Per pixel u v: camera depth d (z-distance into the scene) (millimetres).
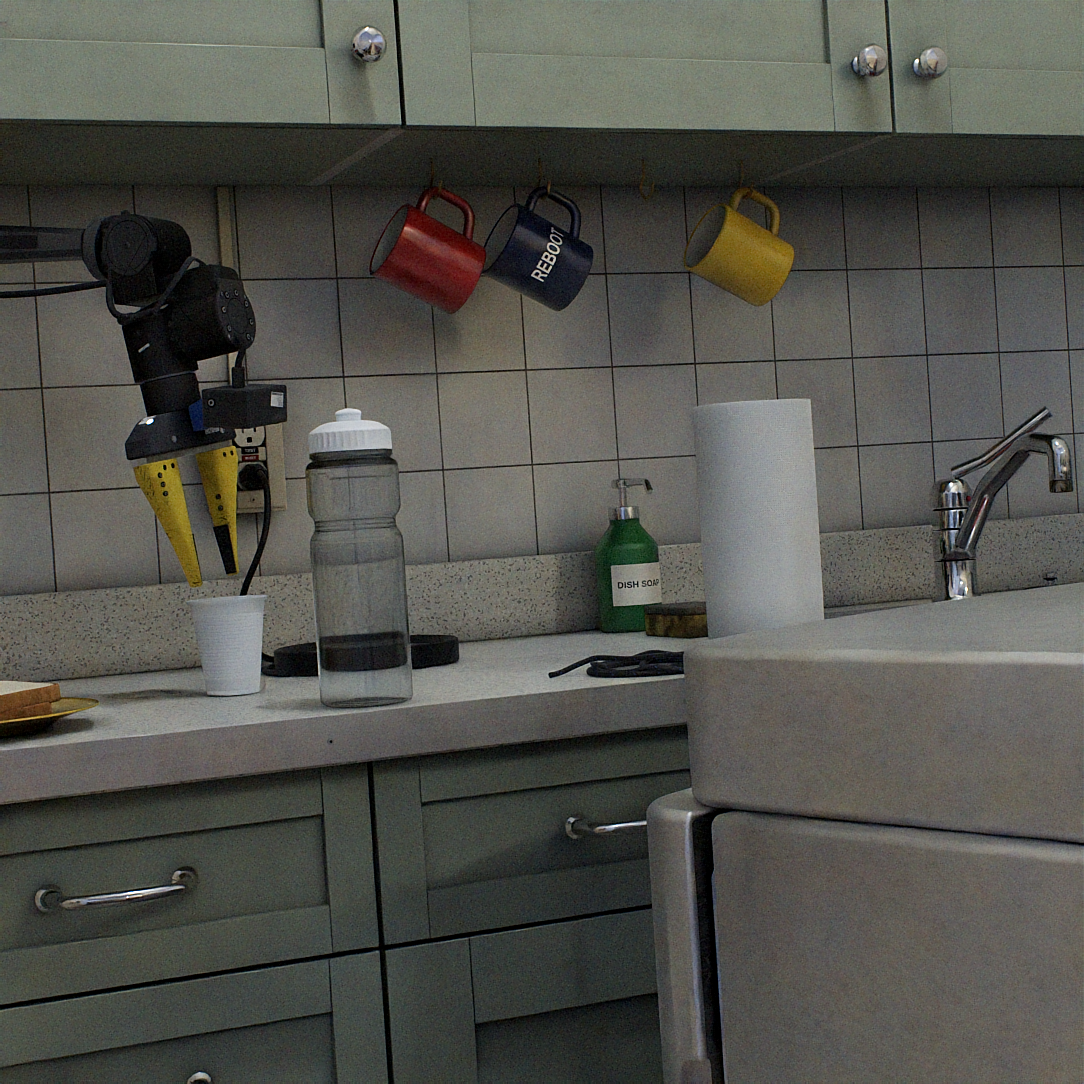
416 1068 1516
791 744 1051
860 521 2370
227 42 1758
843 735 1025
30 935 1411
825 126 1989
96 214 2018
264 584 2063
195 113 1738
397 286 1961
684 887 1096
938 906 969
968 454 2432
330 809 1491
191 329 1628
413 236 1928
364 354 2129
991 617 1181
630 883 1588
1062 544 2461
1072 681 922
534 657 1880
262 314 2085
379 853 1506
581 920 1572
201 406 1654
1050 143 2146
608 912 1592
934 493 2201
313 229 2108
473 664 1844
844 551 2338
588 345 2232
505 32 1862
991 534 2420
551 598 2190
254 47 1759
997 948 945
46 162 1876
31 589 1989
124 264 1653
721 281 2095
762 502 1775
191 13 1745
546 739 1528
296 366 2099
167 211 2046
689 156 2078
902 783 998
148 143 1816
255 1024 1467
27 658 1968
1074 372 2495
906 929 984
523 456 2200
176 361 1653
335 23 1789
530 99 1863
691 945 1095
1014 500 2458
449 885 1536
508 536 2192
